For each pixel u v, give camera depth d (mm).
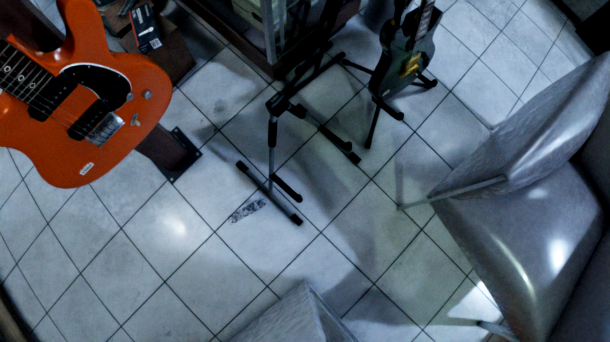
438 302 1198
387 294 1202
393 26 792
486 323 1133
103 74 439
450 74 1403
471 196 728
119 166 1271
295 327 643
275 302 1185
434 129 1343
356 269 1219
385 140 1325
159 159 1102
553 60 1462
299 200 1043
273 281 1201
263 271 1208
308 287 1034
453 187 782
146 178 1264
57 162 484
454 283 1214
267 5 820
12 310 1064
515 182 584
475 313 1189
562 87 725
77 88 416
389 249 1237
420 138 1332
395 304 1196
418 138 1332
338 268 1218
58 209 1223
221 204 1254
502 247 793
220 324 1161
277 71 1225
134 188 1254
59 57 365
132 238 1214
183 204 1249
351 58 1398
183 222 1235
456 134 1342
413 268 1224
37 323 1112
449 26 1462
